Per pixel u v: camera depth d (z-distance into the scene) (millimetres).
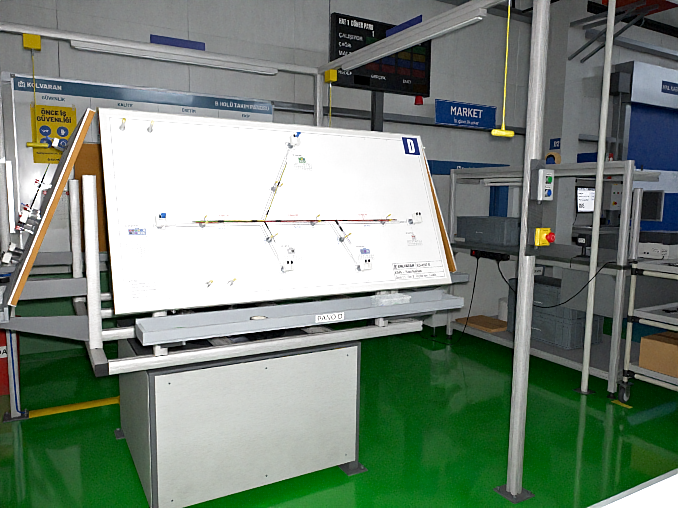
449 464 2488
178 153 1659
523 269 2124
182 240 1590
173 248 1571
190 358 1796
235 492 2133
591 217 7411
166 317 1504
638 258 3536
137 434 2225
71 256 2541
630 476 2406
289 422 2221
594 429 2889
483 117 6004
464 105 5847
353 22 4330
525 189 2097
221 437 2077
